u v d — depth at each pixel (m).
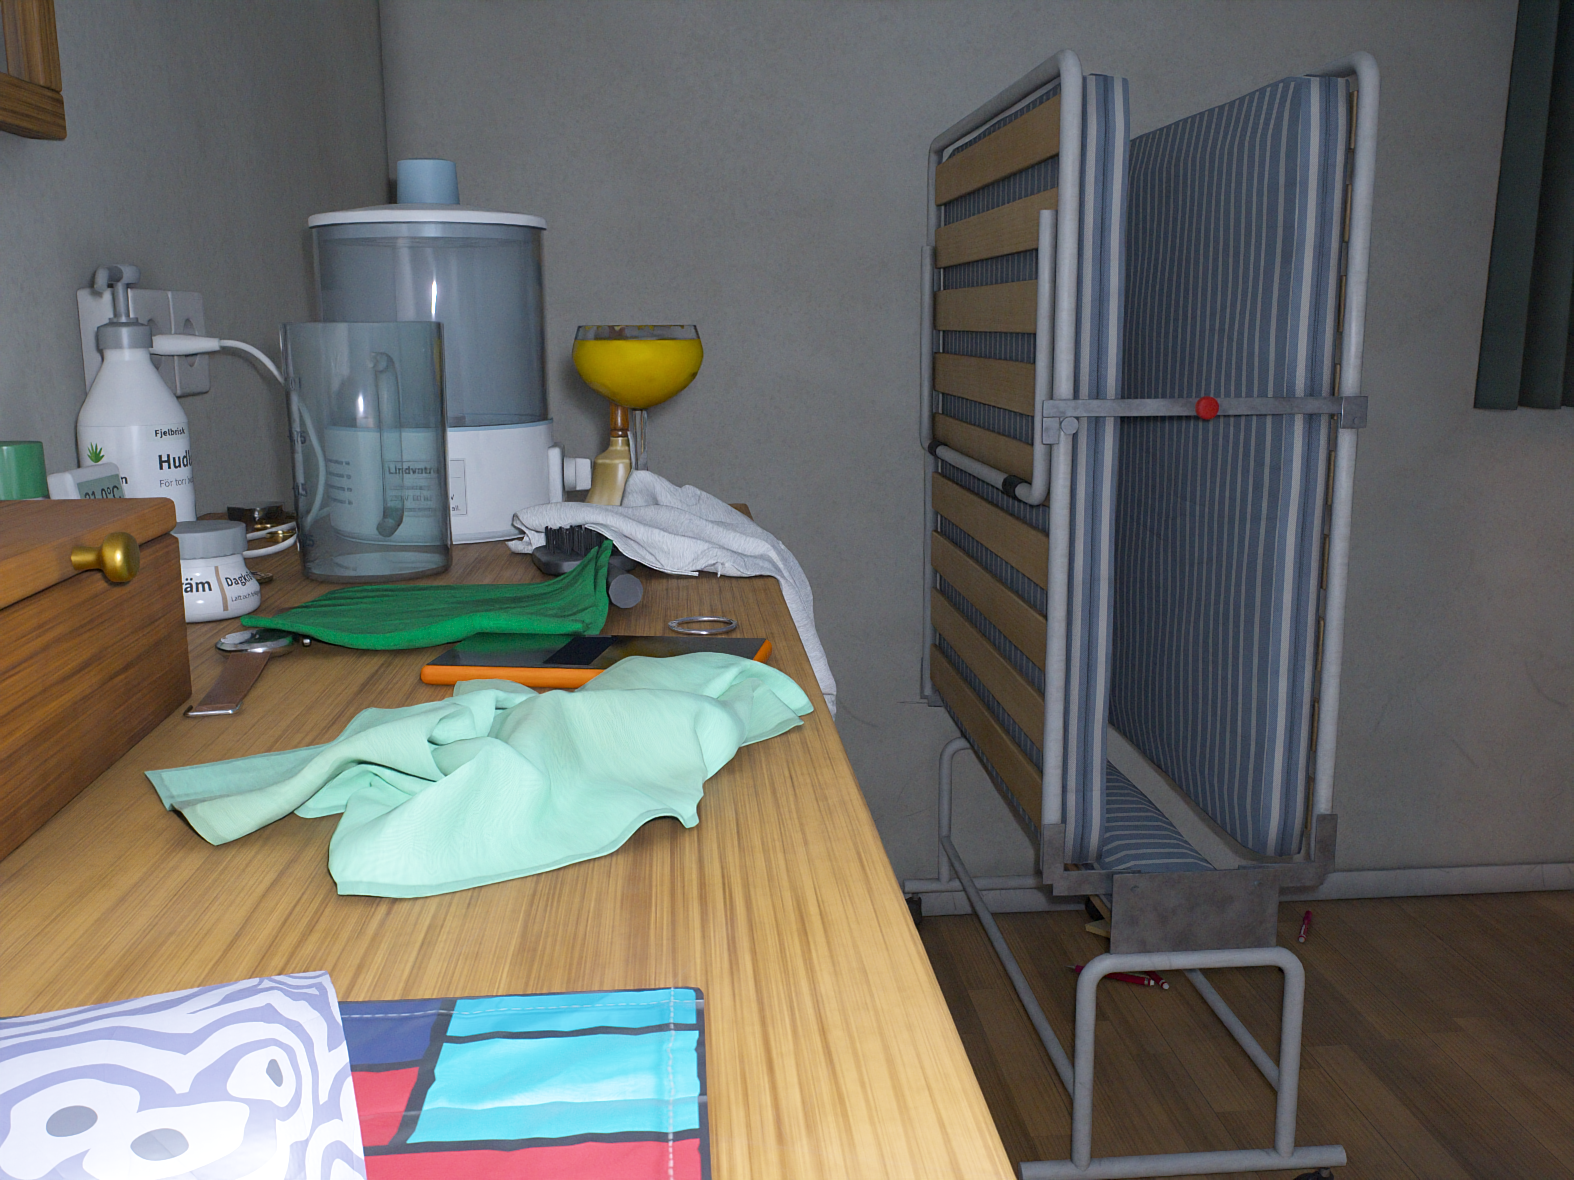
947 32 2.241
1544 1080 1.953
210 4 1.366
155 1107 0.197
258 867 0.439
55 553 0.491
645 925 0.394
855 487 2.364
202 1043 0.206
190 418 1.284
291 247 1.637
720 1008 0.346
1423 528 2.458
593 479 1.183
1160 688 1.908
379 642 0.715
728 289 2.288
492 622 0.715
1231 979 2.258
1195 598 1.773
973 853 2.502
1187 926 1.579
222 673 0.669
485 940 0.385
